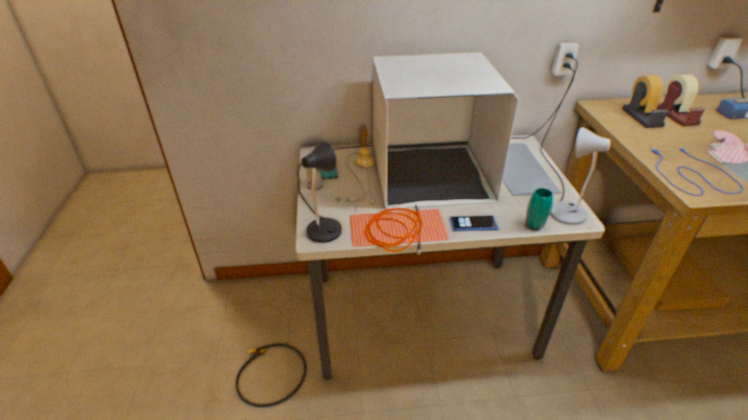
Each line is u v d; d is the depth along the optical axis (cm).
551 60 181.2
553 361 196.2
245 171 197.7
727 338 205.2
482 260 244.9
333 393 184.8
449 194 163.8
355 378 190.1
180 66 167.7
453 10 165.6
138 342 204.5
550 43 176.9
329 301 222.8
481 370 192.9
